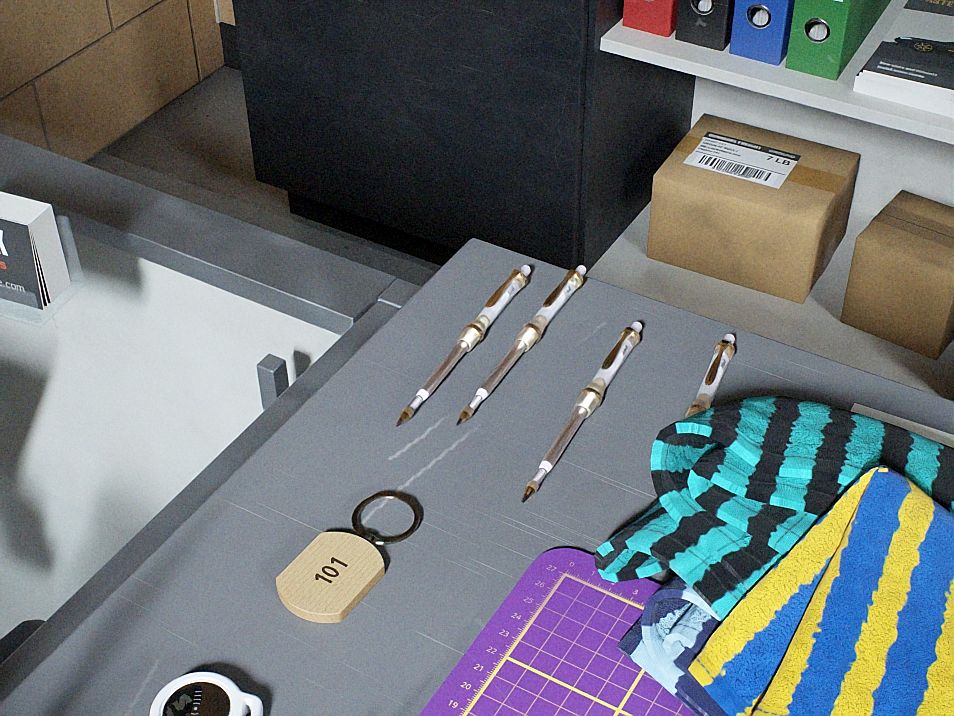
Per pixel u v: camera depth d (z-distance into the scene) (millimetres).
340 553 606
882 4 1925
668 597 546
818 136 2234
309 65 2162
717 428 567
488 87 2002
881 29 1910
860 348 2013
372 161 2210
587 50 1902
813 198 2033
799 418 602
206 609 591
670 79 2190
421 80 2060
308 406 686
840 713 502
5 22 2331
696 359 709
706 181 2068
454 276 763
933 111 1745
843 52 1792
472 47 1976
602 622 579
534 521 627
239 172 2575
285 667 568
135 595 598
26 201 727
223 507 636
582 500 636
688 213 2091
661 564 572
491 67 1979
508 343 720
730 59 1853
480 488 643
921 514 535
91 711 554
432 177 2161
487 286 756
